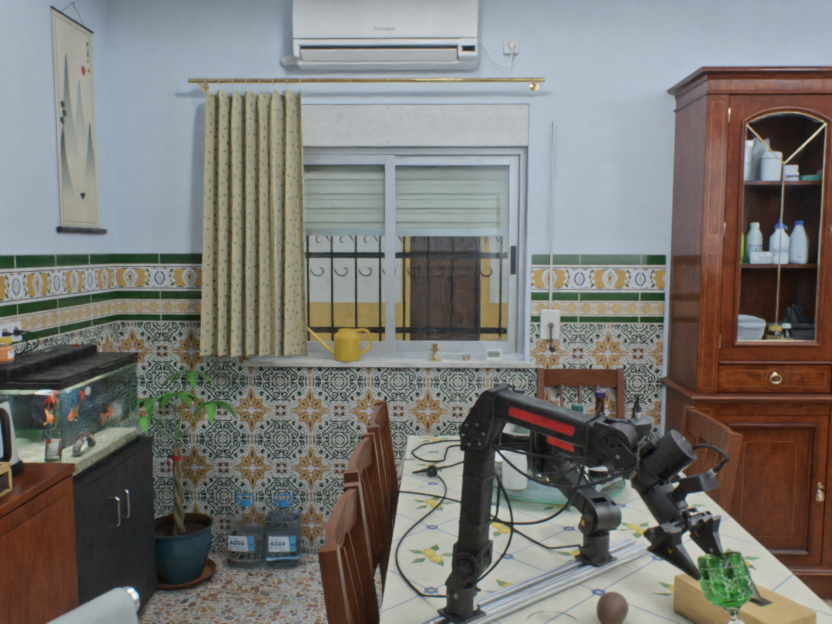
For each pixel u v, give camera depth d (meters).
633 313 3.444
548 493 2.131
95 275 3.265
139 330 3.505
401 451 3.531
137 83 3.405
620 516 1.648
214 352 3.373
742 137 2.962
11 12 2.630
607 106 3.366
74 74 3.078
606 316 3.448
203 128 3.417
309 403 3.519
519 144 3.403
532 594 1.522
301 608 3.038
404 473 2.403
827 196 2.977
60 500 2.125
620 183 3.398
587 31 3.337
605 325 3.452
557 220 3.420
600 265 3.426
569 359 3.471
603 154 3.387
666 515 1.191
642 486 1.226
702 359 3.056
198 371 3.369
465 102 3.379
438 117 3.400
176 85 3.402
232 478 3.563
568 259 3.427
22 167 2.704
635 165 3.388
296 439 3.538
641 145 3.379
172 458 3.266
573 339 3.462
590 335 3.458
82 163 3.150
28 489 1.969
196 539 3.222
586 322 3.453
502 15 3.339
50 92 2.897
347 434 3.530
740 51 3.330
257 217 3.358
